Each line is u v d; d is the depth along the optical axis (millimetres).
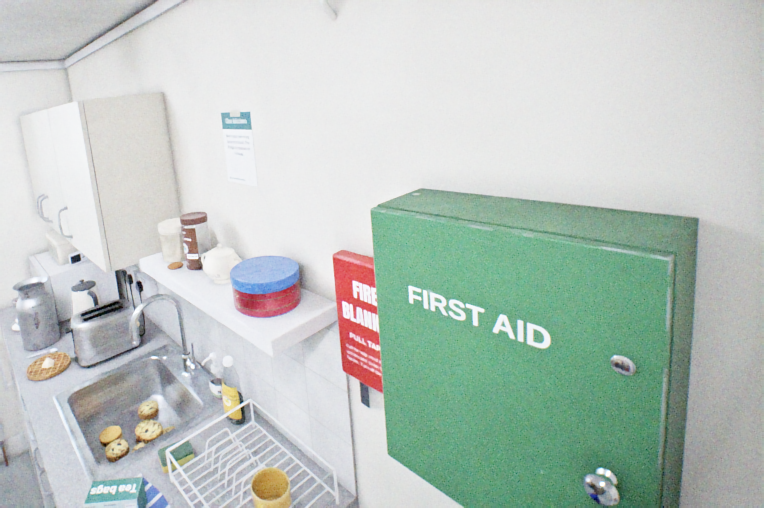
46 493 1756
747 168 436
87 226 1558
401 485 930
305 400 1156
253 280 973
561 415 494
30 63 2440
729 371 472
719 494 494
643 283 411
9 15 1410
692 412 505
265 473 1050
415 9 713
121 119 1465
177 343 1861
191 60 1347
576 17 536
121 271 2164
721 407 482
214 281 1194
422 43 714
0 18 1433
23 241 2477
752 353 454
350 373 944
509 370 538
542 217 540
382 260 676
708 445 497
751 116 427
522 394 529
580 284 457
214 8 1193
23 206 2469
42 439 1373
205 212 1322
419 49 720
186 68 1382
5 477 2331
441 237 585
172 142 1562
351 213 913
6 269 2430
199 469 1192
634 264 415
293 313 971
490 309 545
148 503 1101
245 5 1079
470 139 677
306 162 999
